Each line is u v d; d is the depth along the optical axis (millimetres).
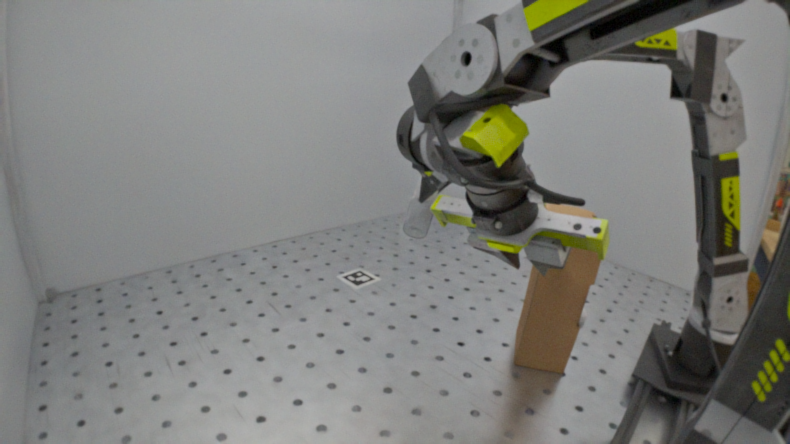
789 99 483
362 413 401
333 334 545
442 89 273
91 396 342
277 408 392
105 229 574
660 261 784
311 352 499
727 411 129
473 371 484
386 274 751
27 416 281
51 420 289
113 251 595
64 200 503
